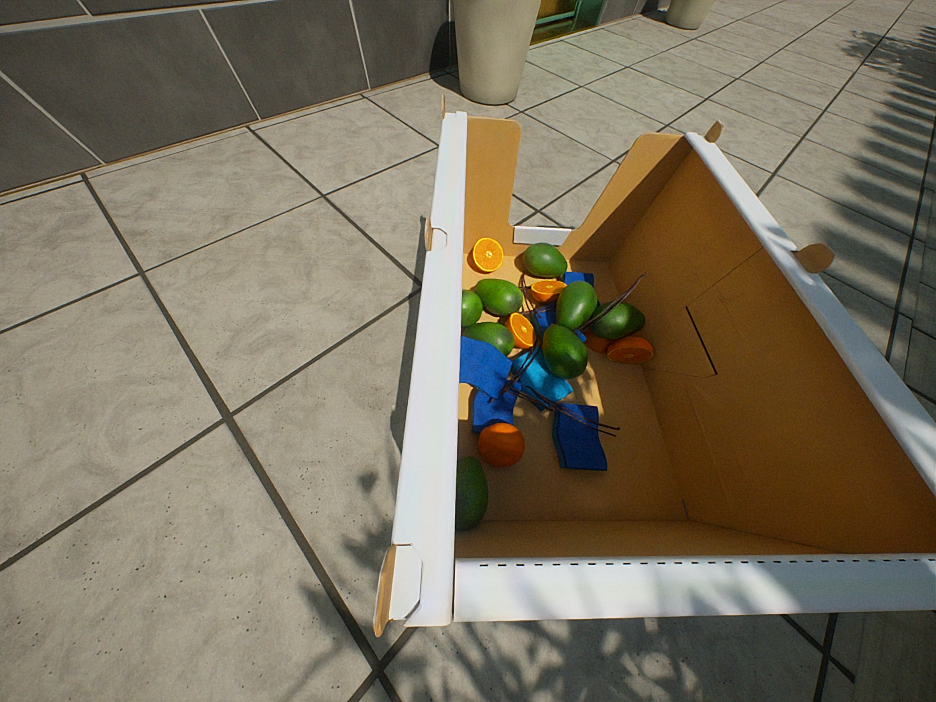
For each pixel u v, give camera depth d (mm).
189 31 581
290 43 696
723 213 329
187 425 377
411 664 283
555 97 974
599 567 130
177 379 405
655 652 300
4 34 459
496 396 371
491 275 542
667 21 1536
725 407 319
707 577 132
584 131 864
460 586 123
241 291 486
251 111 728
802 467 246
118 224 539
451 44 972
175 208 571
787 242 261
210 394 400
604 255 565
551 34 1284
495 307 455
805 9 2011
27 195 561
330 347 449
